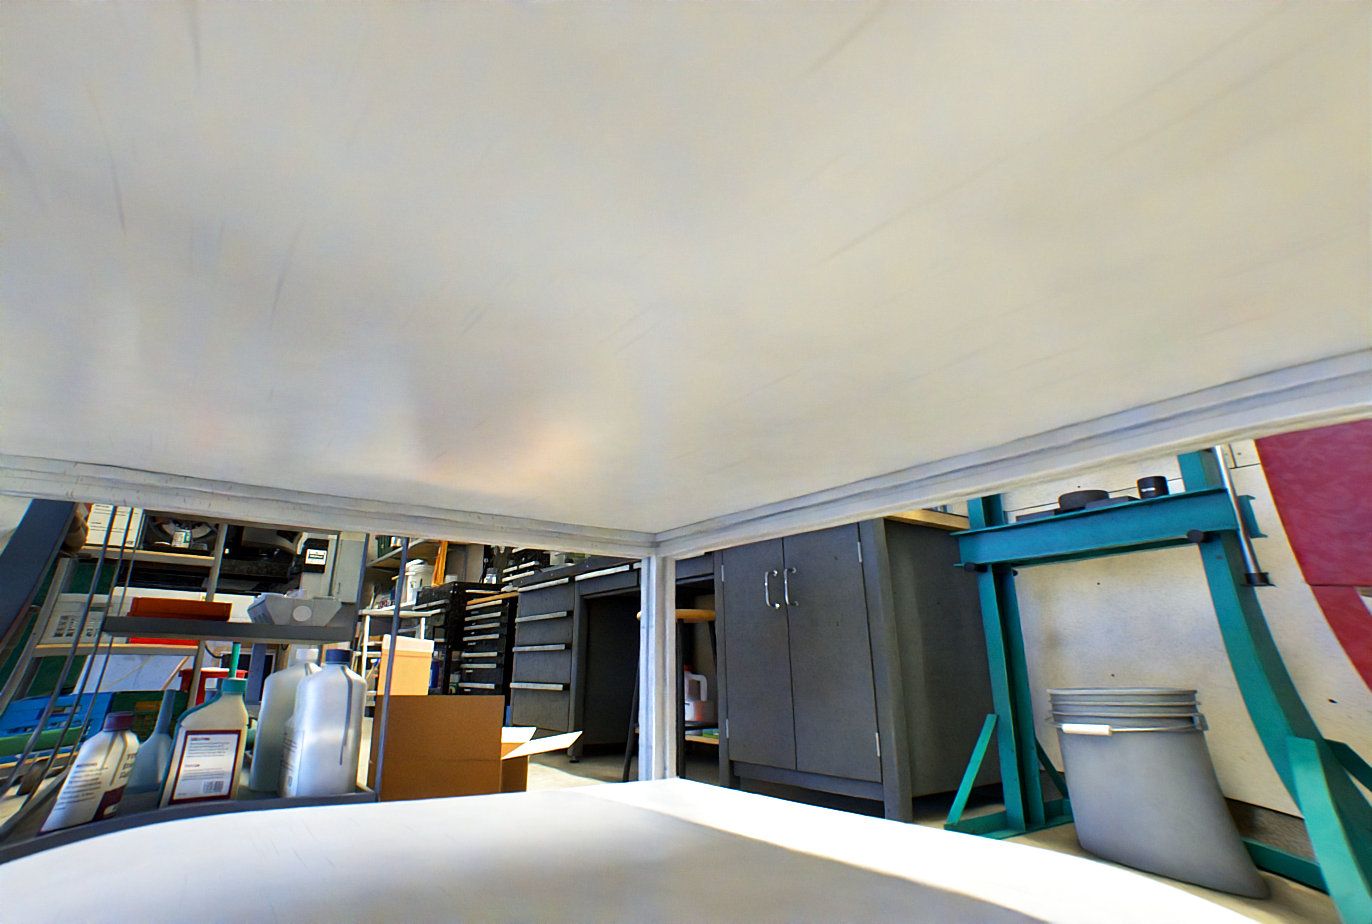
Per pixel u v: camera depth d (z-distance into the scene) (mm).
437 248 410
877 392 620
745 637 2249
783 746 2030
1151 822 1406
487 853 677
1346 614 1166
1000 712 1772
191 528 5142
